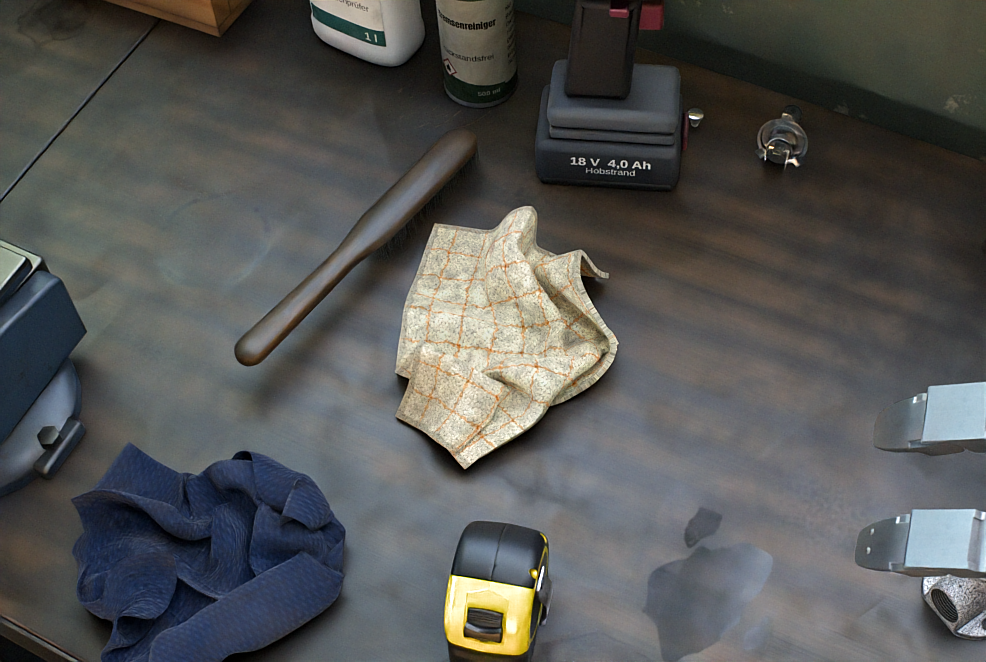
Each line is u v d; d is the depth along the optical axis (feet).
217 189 3.808
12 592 3.124
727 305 3.506
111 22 4.236
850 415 3.303
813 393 3.344
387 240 3.562
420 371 3.303
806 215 3.664
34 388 3.315
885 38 3.803
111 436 3.361
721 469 3.236
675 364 3.411
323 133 3.910
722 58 4.168
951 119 3.912
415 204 3.597
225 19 4.155
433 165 3.664
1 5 4.320
